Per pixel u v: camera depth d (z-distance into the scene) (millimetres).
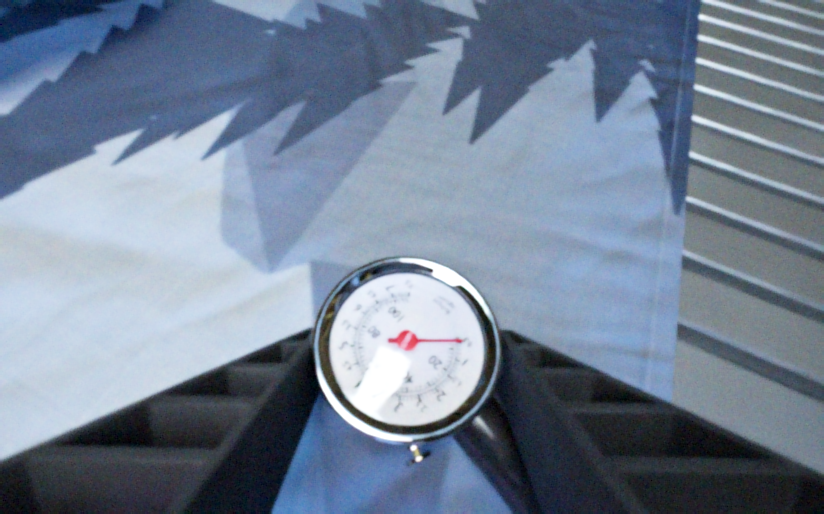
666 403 68
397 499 103
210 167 161
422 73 212
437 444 111
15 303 123
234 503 55
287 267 139
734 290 151
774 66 252
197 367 117
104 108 175
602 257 153
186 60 200
